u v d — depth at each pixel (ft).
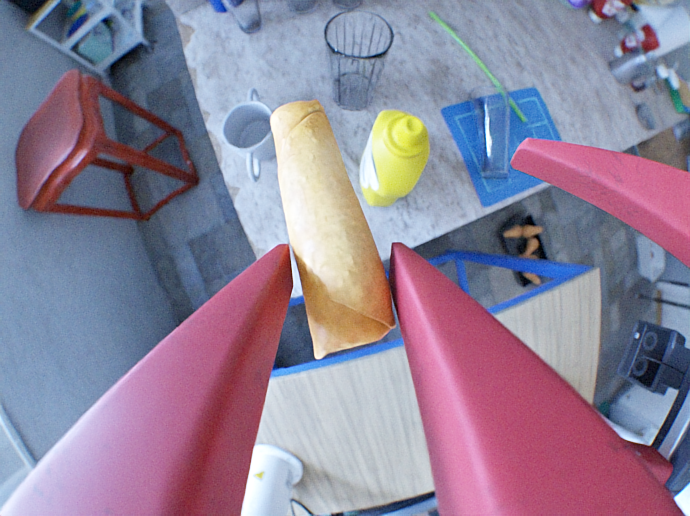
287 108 0.335
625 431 0.603
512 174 1.259
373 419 1.433
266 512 0.972
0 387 0.953
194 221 4.247
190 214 4.237
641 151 4.088
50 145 1.572
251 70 1.215
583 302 1.385
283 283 0.283
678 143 3.990
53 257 2.206
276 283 0.253
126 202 4.090
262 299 0.214
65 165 1.730
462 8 1.169
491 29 1.181
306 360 4.451
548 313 1.387
